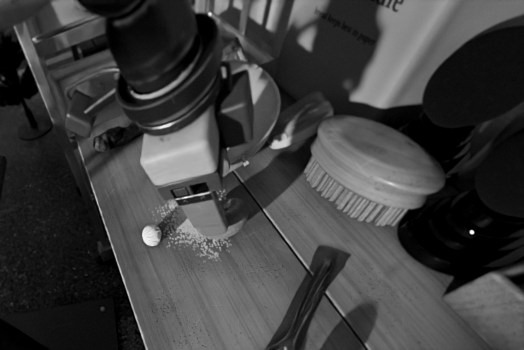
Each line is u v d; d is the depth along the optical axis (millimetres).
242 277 314
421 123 297
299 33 385
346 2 315
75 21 570
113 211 397
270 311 290
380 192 280
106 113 818
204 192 219
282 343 267
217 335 289
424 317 261
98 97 213
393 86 298
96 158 458
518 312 215
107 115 812
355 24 313
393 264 288
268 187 364
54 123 683
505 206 218
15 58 1540
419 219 288
